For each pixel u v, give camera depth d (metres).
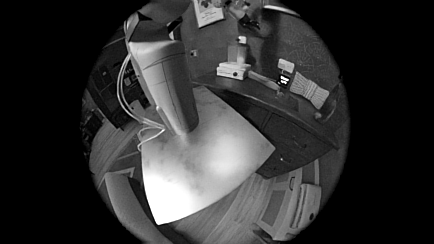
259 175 0.898
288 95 0.361
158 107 0.137
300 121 0.231
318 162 0.435
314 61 0.220
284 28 0.214
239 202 0.700
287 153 0.397
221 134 0.206
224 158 0.165
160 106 0.137
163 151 0.174
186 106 0.160
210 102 0.300
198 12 0.352
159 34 0.076
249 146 0.180
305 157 0.309
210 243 0.330
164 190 0.115
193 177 0.139
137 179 0.781
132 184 0.572
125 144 1.186
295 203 0.276
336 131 0.266
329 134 0.157
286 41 0.282
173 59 0.090
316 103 0.282
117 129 1.496
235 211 0.627
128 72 1.220
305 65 0.299
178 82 0.119
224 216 0.593
